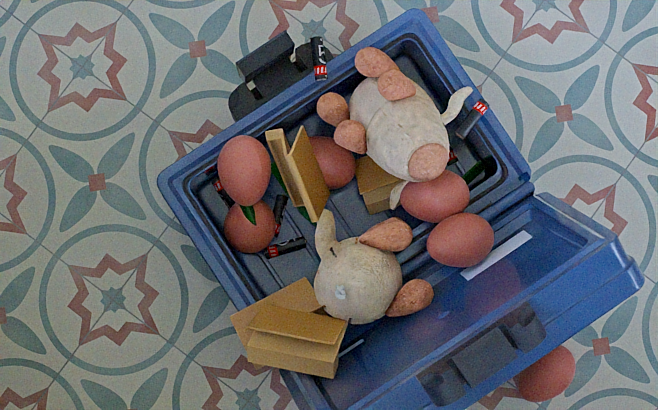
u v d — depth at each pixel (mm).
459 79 1772
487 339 1515
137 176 1869
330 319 1686
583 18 1888
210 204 1839
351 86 1845
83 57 1882
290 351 1672
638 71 1882
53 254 1860
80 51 1883
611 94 1879
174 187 1764
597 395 1845
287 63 1789
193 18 1887
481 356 1509
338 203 1839
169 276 1858
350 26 1886
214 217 1837
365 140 1716
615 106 1878
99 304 1854
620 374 1848
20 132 1874
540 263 1626
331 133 1847
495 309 1547
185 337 1851
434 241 1687
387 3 1889
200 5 1889
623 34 1886
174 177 1764
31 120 1875
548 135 1874
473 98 1770
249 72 1726
